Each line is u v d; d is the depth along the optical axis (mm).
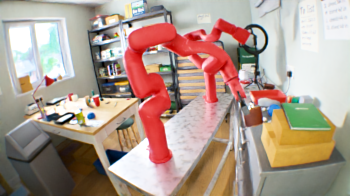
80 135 1073
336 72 444
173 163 692
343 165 326
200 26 2306
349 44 338
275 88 1201
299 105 514
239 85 657
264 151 538
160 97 706
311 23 591
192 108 1291
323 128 345
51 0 1710
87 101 1506
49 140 1106
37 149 938
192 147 794
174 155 750
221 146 1773
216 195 1120
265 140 553
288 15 856
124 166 697
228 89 2487
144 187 562
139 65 626
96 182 1370
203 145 796
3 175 1018
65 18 2093
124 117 1364
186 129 983
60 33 2119
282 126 433
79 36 2434
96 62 2737
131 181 598
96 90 2886
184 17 2331
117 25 2670
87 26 2601
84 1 2226
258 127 711
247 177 720
